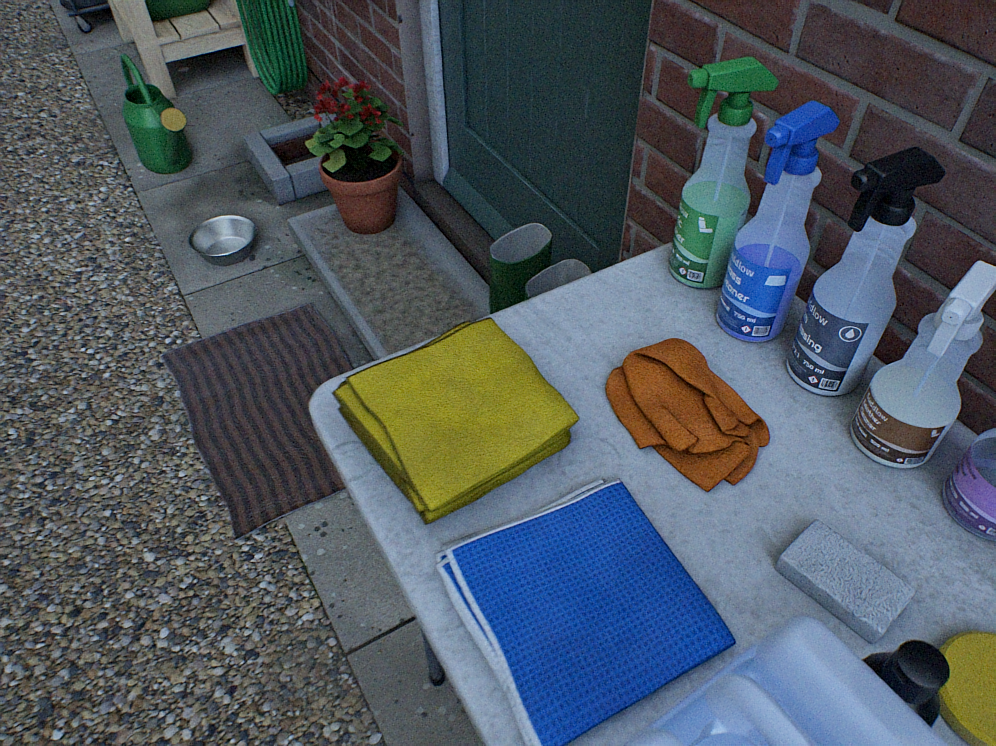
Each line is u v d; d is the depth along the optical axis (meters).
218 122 2.767
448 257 2.037
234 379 1.888
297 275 2.168
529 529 0.722
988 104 0.720
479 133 1.925
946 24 0.725
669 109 1.121
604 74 1.381
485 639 0.652
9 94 2.942
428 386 0.806
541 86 1.584
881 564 0.682
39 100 2.909
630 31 1.256
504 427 0.766
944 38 0.732
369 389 0.802
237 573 1.536
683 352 0.853
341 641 1.434
